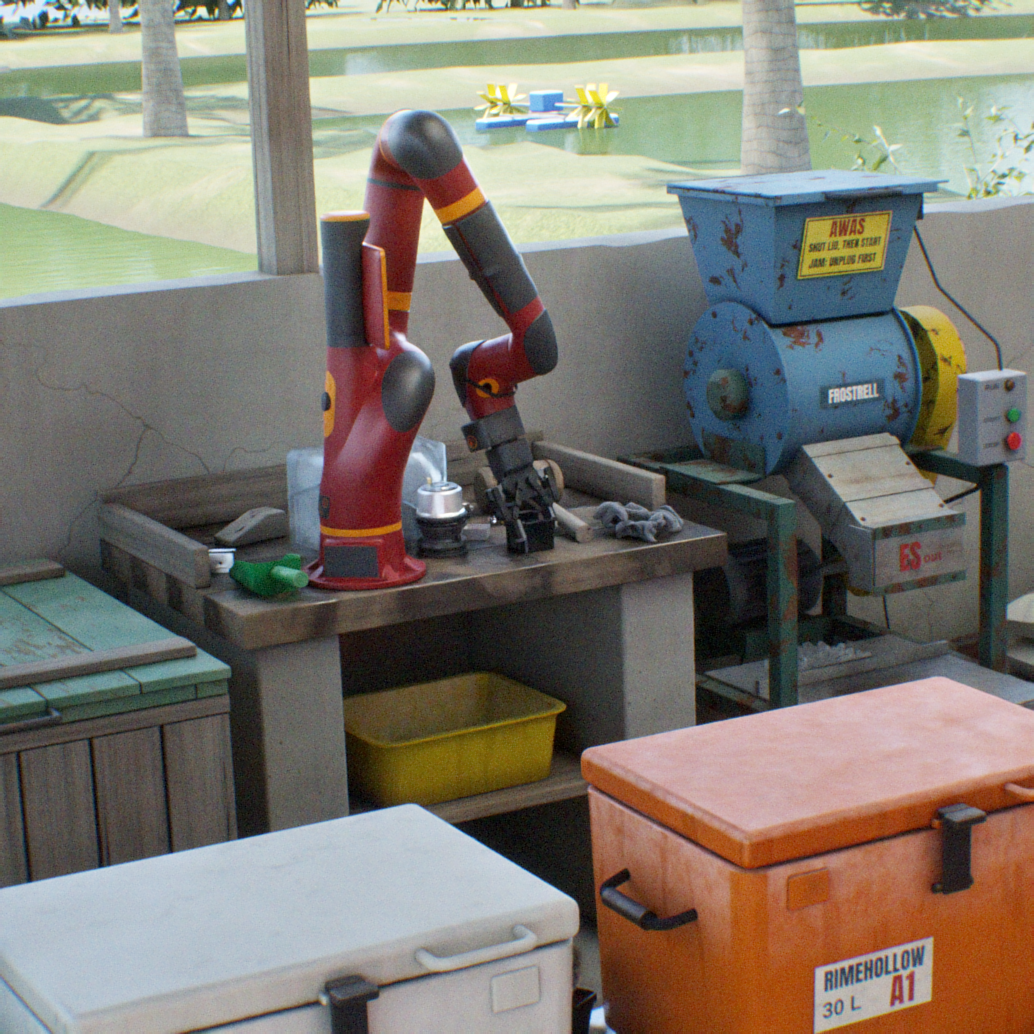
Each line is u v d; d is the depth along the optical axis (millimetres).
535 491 4212
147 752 3608
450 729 4531
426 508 4179
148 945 2184
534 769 4330
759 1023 2465
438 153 3964
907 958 2532
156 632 3837
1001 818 2553
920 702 2804
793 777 2568
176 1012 2075
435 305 4749
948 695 2826
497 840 4829
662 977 2603
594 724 4417
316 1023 2144
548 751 4336
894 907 2511
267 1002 2116
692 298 5029
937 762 2594
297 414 4648
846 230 4553
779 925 2445
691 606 4341
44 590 4128
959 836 2506
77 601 4047
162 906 2276
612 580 4192
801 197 4446
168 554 4126
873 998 2522
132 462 4503
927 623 5490
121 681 3575
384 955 2166
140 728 3602
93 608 3998
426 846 2410
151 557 4203
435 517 4171
